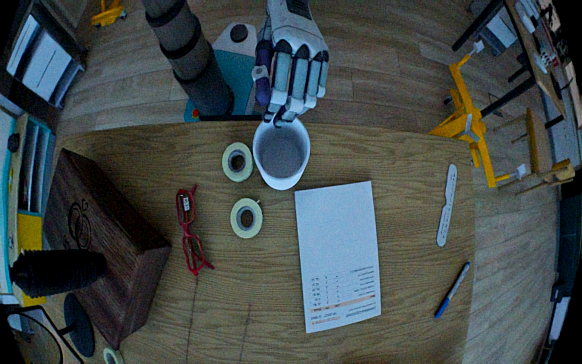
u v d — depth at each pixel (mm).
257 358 331
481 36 1416
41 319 859
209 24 1276
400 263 362
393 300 351
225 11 1294
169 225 360
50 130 1030
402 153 392
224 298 346
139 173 372
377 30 1308
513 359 921
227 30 1022
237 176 357
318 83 244
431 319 345
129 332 271
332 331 342
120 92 1194
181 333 332
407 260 363
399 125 1206
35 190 942
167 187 370
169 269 349
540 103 1407
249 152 364
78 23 1324
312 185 378
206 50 617
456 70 712
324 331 342
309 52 213
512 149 1239
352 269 351
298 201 366
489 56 1381
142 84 1203
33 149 835
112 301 233
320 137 391
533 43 553
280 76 209
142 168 373
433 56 1306
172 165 376
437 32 1352
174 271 349
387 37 1303
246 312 344
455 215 377
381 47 1286
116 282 239
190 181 373
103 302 232
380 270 359
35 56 627
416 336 340
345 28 1296
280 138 365
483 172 1188
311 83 229
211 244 359
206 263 350
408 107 1227
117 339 226
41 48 657
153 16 404
